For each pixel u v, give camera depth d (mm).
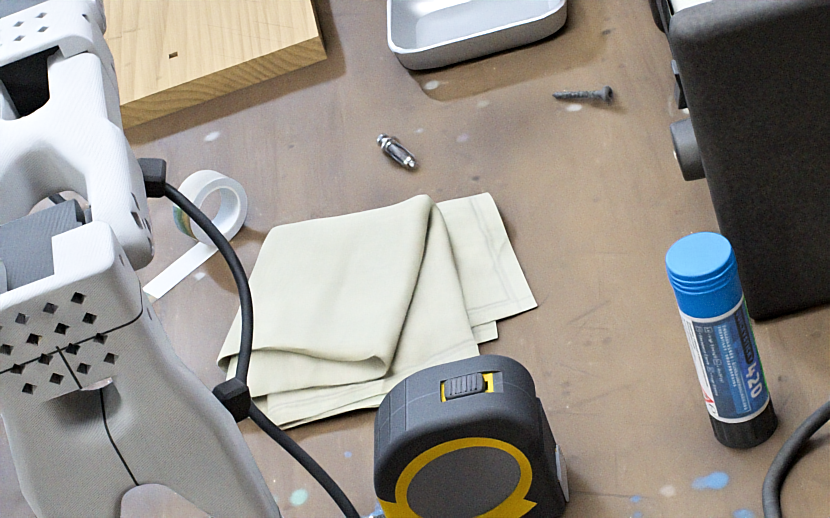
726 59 736
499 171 962
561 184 939
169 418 557
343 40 1103
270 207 997
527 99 1004
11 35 635
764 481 747
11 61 627
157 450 563
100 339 539
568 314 864
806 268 803
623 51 1011
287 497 826
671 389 808
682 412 796
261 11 1124
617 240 894
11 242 555
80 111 601
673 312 844
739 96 747
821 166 770
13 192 598
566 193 932
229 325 931
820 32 732
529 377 762
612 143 952
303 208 988
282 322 886
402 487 757
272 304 899
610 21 1037
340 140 1025
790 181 774
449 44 1033
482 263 904
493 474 755
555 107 991
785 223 787
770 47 734
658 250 880
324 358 868
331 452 840
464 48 1036
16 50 626
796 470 753
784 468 749
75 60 628
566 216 919
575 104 987
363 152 1010
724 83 743
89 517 573
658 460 779
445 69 1049
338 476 827
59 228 553
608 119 969
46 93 646
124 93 1098
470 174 968
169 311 954
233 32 1115
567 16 1054
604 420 806
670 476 770
